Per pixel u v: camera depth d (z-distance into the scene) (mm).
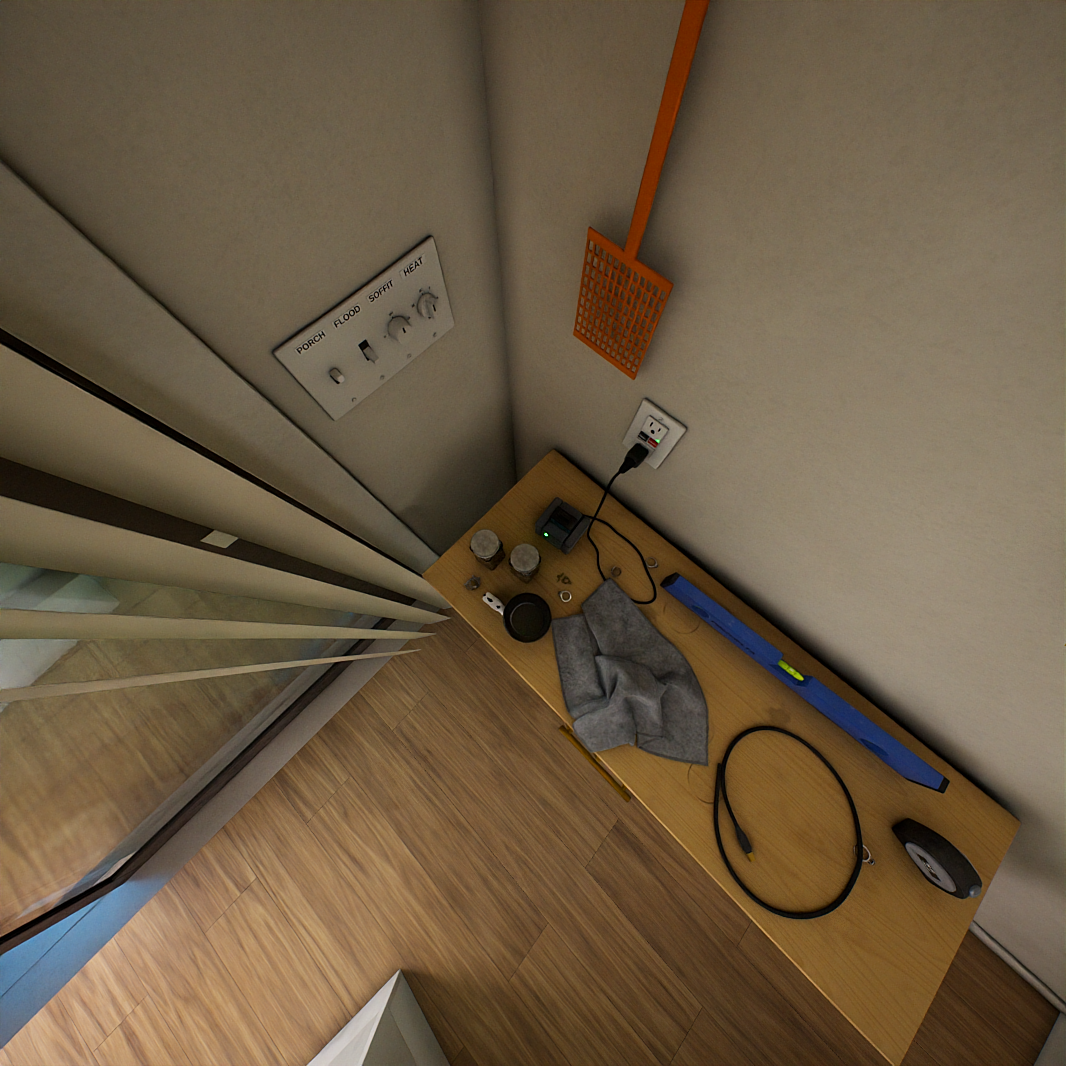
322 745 1407
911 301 268
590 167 351
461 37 334
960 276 246
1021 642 402
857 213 256
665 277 372
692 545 709
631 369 458
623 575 716
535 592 706
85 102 225
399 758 1393
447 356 567
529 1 302
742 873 592
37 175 229
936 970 565
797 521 482
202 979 1238
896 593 462
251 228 310
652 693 622
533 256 472
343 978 1235
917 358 288
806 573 545
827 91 231
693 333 392
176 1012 1217
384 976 1236
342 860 1314
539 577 714
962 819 614
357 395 483
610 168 340
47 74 211
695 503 603
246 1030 1205
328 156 317
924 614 458
